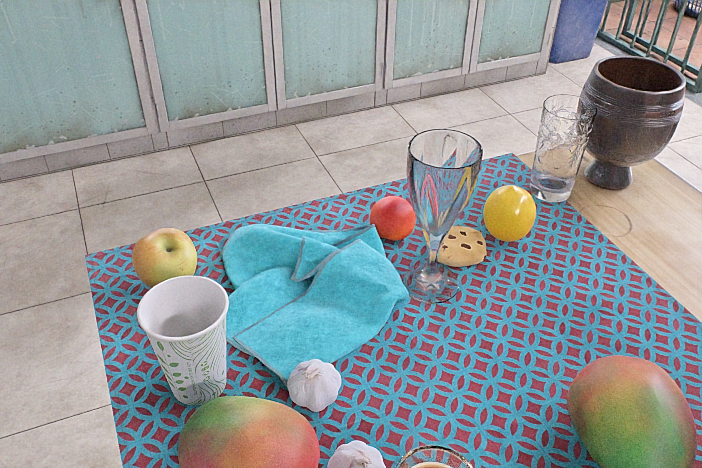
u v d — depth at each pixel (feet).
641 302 2.508
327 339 2.281
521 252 2.721
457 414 2.116
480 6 8.284
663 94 2.683
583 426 1.906
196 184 7.313
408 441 2.039
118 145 7.561
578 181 3.120
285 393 2.172
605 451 1.835
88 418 4.991
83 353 5.469
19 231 6.663
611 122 2.781
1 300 5.923
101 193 7.167
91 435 4.879
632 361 1.949
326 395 2.051
